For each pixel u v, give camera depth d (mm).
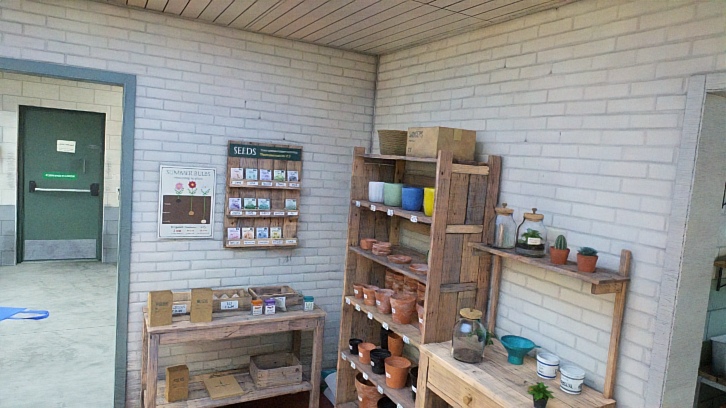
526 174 2347
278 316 3019
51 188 6564
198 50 3012
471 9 2397
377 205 2834
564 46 2175
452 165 2323
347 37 3166
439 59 2976
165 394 2905
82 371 3632
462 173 2362
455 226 2375
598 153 2010
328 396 3479
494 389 1914
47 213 6575
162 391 2972
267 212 3262
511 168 2436
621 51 1935
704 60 1667
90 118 6688
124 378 3016
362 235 3147
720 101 1699
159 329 2665
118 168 6749
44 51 2634
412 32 2914
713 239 1786
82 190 6648
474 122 2679
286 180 3321
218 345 3292
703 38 1674
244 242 3210
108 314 4834
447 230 2353
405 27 2813
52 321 4545
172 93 2966
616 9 1958
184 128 3023
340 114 3530
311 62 3376
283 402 3415
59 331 4329
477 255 2370
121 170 2873
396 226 3260
